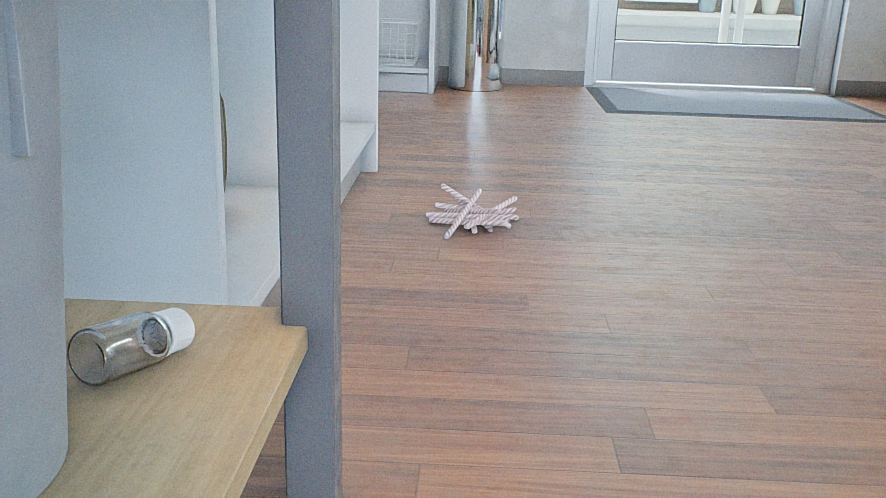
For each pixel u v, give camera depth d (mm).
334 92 651
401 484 821
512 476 840
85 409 559
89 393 579
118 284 809
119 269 805
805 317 1250
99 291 812
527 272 1396
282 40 631
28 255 427
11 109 397
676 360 1099
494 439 904
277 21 627
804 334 1191
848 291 1358
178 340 625
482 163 2145
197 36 741
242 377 608
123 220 791
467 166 2108
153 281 807
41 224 436
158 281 807
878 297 1336
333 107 649
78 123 767
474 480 831
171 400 573
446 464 856
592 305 1269
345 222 1630
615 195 1884
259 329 686
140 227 792
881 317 1259
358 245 1502
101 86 757
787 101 3300
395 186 1901
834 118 2958
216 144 769
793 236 1632
